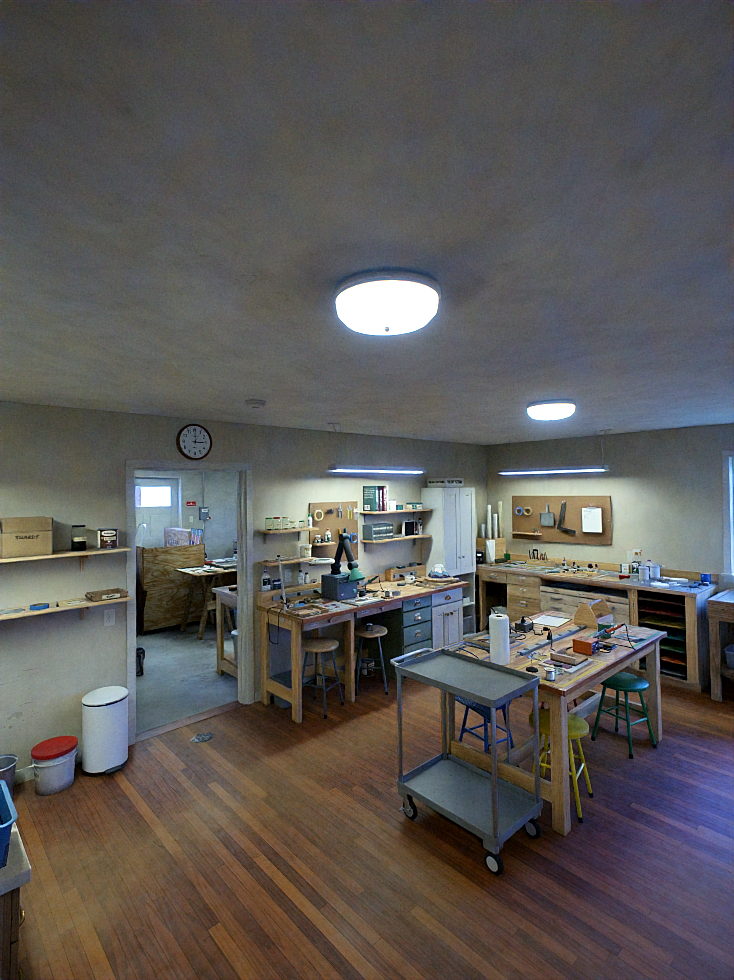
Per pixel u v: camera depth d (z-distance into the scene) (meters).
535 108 0.800
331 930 2.141
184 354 2.169
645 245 1.254
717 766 3.360
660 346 2.152
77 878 2.457
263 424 4.452
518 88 0.760
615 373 2.644
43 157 0.905
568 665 2.963
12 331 1.855
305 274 1.382
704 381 2.891
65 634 3.440
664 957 2.026
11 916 1.340
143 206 1.054
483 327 1.854
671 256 1.317
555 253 1.284
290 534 4.678
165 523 9.628
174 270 1.352
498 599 6.422
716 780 3.203
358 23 0.653
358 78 0.736
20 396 3.079
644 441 5.409
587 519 5.791
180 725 3.983
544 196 1.035
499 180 0.979
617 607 4.964
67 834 2.767
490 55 0.703
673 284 1.498
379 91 0.760
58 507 3.419
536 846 2.617
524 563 6.284
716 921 2.191
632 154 0.914
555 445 6.136
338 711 4.191
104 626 3.598
